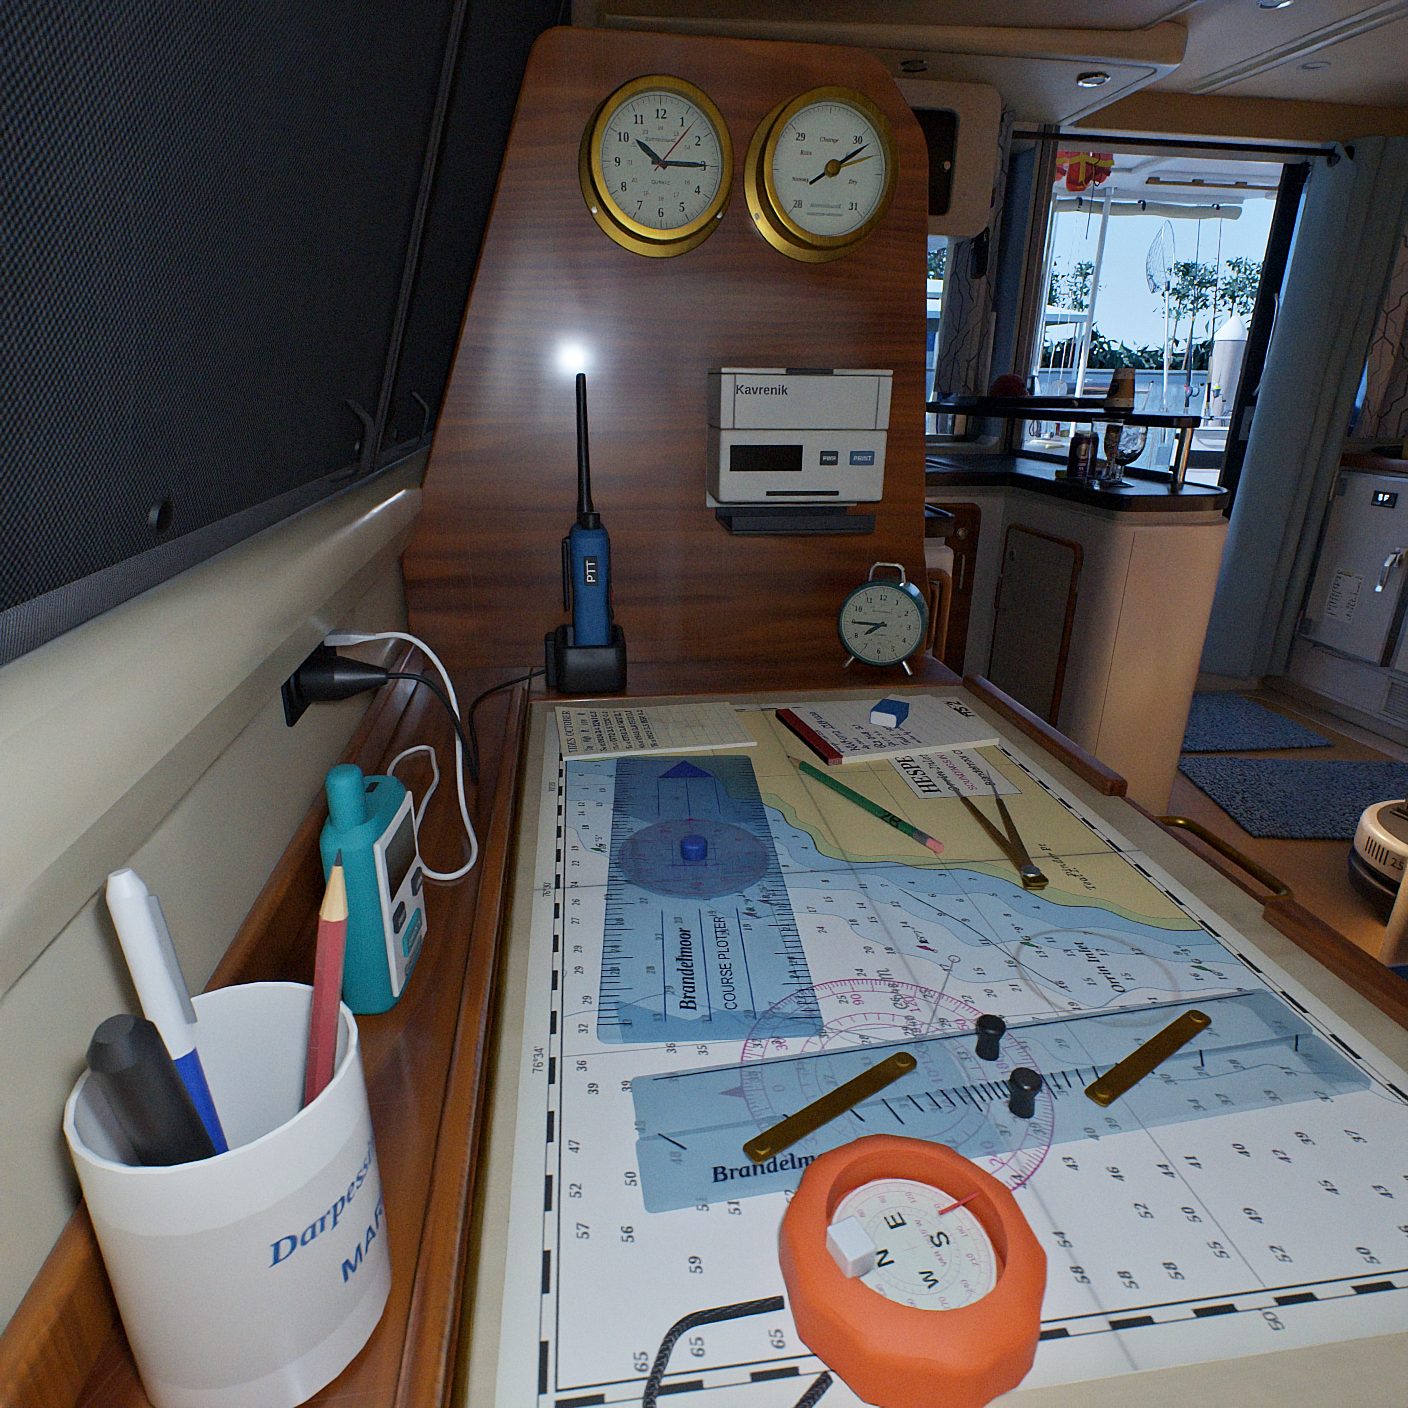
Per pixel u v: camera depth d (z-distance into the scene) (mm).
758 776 636
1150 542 2010
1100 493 2048
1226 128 2859
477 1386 251
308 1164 226
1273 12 2134
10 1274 241
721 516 843
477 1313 271
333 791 357
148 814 282
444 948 442
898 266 798
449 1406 247
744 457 758
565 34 701
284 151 359
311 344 457
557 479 816
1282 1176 320
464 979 399
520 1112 343
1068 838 555
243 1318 226
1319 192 2911
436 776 623
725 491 766
